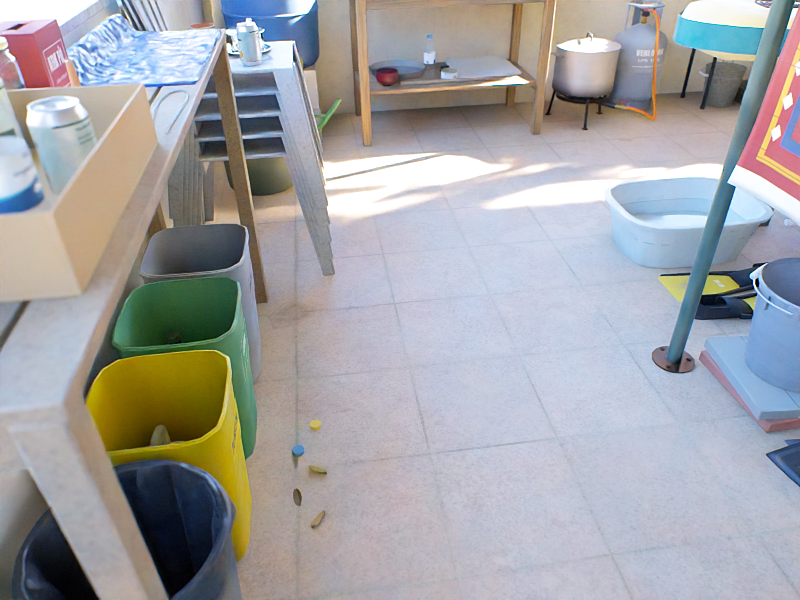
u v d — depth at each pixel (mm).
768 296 1523
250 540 1347
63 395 487
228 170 2765
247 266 1628
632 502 1412
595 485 1453
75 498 540
